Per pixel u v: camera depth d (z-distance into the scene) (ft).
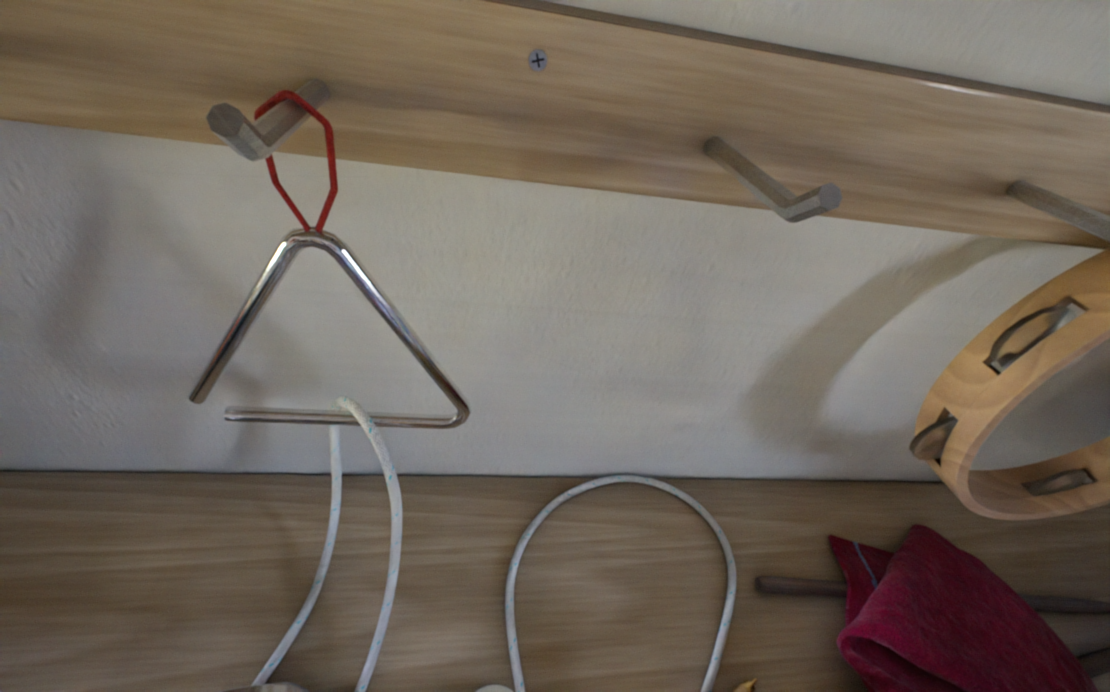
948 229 0.923
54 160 0.771
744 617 1.372
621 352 1.199
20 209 0.822
